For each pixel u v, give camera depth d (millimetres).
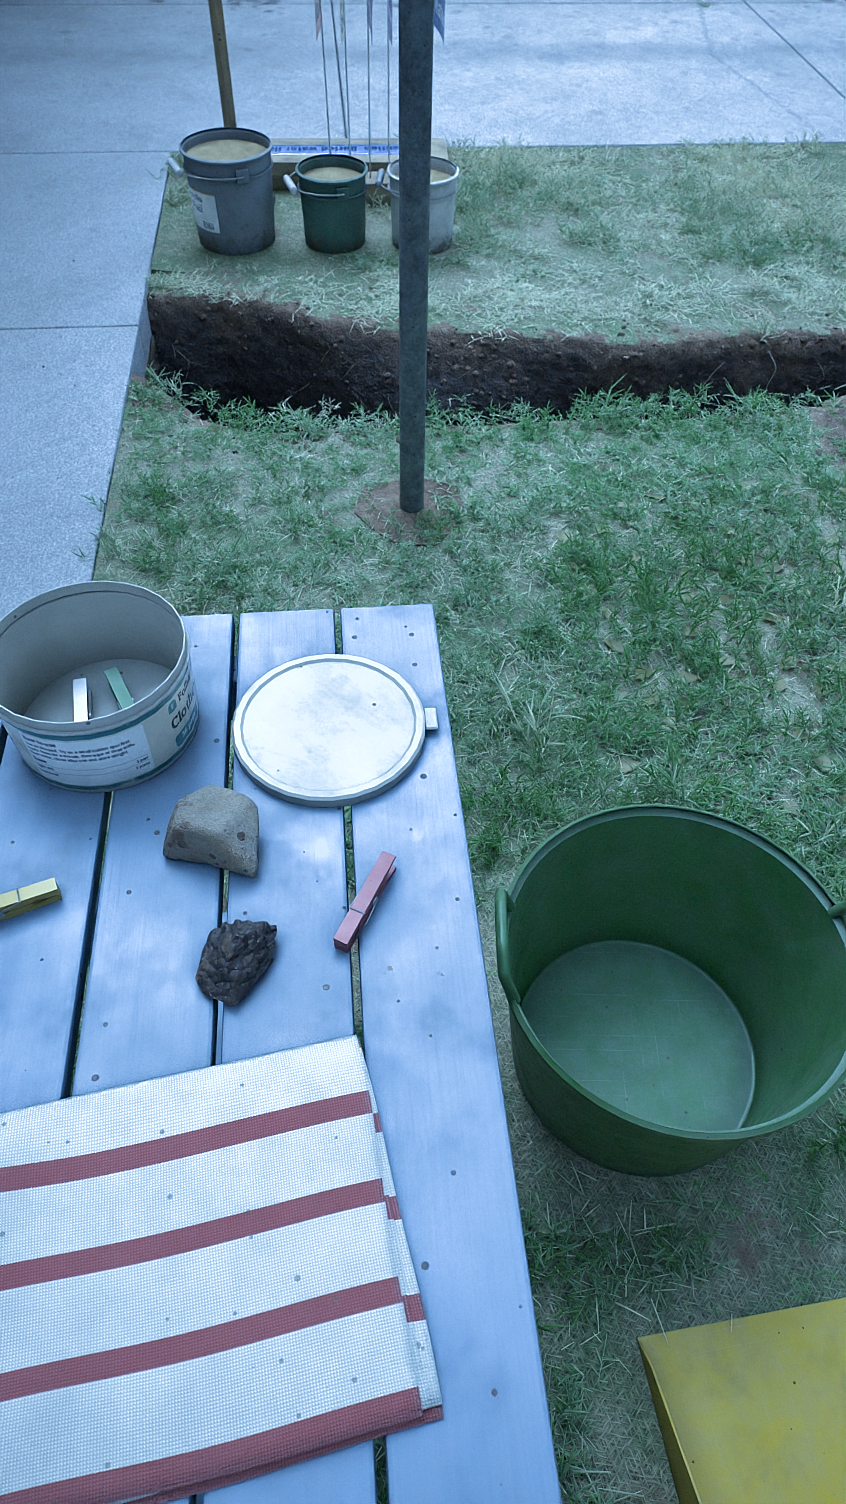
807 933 1104
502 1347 493
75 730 649
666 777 1420
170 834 656
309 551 1824
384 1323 491
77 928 638
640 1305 1049
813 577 1770
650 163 3072
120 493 1923
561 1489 947
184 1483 450
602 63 3638
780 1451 967
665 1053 1224
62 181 2860
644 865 1209
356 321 2401
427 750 740
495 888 1376
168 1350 483
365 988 615
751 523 1881
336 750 728
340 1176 536
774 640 1707
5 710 650
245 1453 457
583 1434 973
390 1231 521
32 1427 462
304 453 2033
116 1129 552
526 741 1549
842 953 1044
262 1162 541
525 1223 1098
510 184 2867
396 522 1882
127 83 3401
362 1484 456
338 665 784
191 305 2478
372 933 640
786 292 2537
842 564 1833
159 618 743
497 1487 457
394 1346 485
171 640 752
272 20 3898
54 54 3583
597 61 3652
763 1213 1110
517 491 1944
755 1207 1114
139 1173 537
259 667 792
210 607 1733
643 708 1599
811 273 2609
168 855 667
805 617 1718
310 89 3398
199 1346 485
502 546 1857
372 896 640
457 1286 510
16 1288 500
